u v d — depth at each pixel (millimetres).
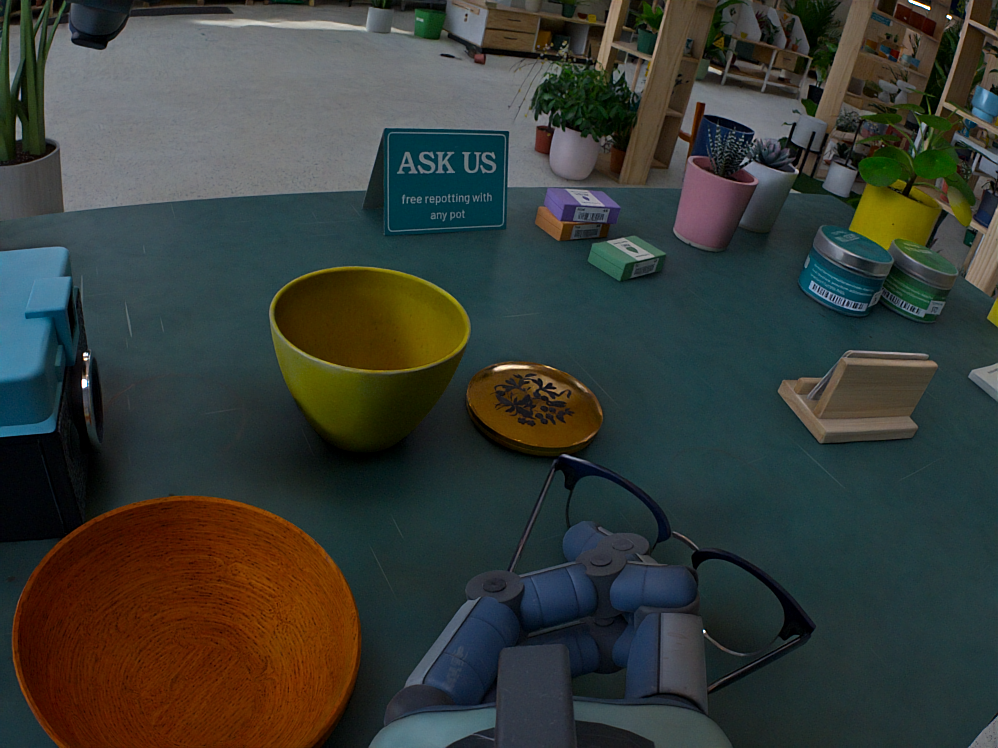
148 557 250
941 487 446
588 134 3481
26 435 244
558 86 3445
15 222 500
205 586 259
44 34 1705
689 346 536
